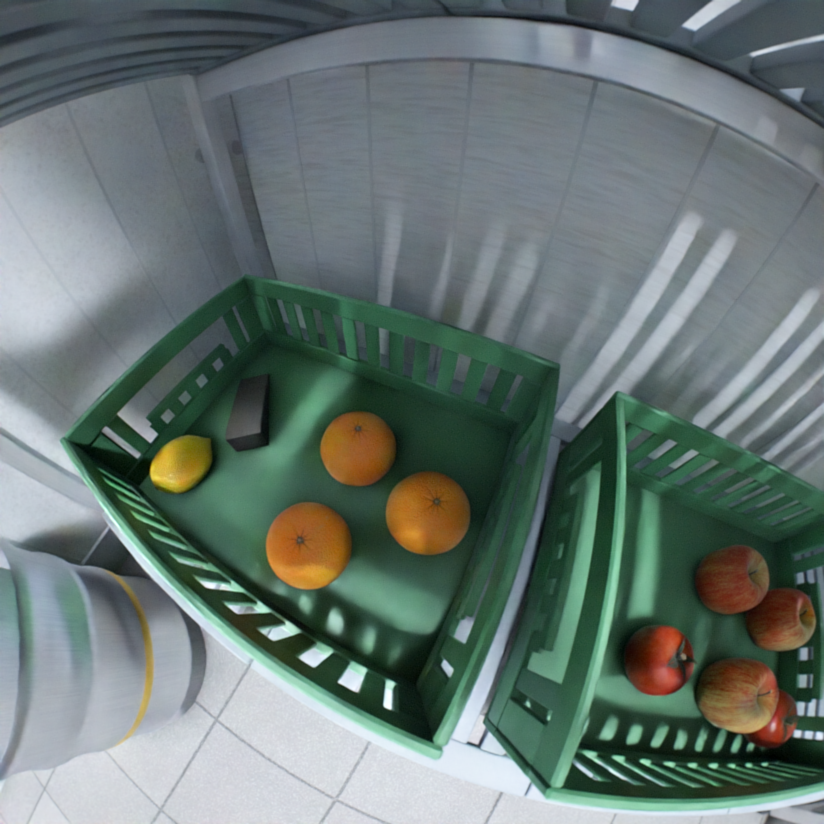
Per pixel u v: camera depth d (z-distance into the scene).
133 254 0.282
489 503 0.294
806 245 0.104
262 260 0.441
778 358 0.174
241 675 0.309
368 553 0.266
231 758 0.235
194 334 0.310
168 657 0.251
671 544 0.249
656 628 0.176
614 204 0.187
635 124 0.133
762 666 0.113
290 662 0.127
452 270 0.319
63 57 0.050
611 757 0.124
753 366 0.197
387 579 0.251
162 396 0.407
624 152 0.153
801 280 0.122
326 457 0.270
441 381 0.335
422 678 0.187
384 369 0.369
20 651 0.097
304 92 0.212
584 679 0.111
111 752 0.199
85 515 0.318
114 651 0.184
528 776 0.094
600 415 0.247
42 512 0.252
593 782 0.082
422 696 0.159
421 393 0.365
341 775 0.235
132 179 0.234
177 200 0.300
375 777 0.235
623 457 0.188
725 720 0.107
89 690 0.135
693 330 0.219
